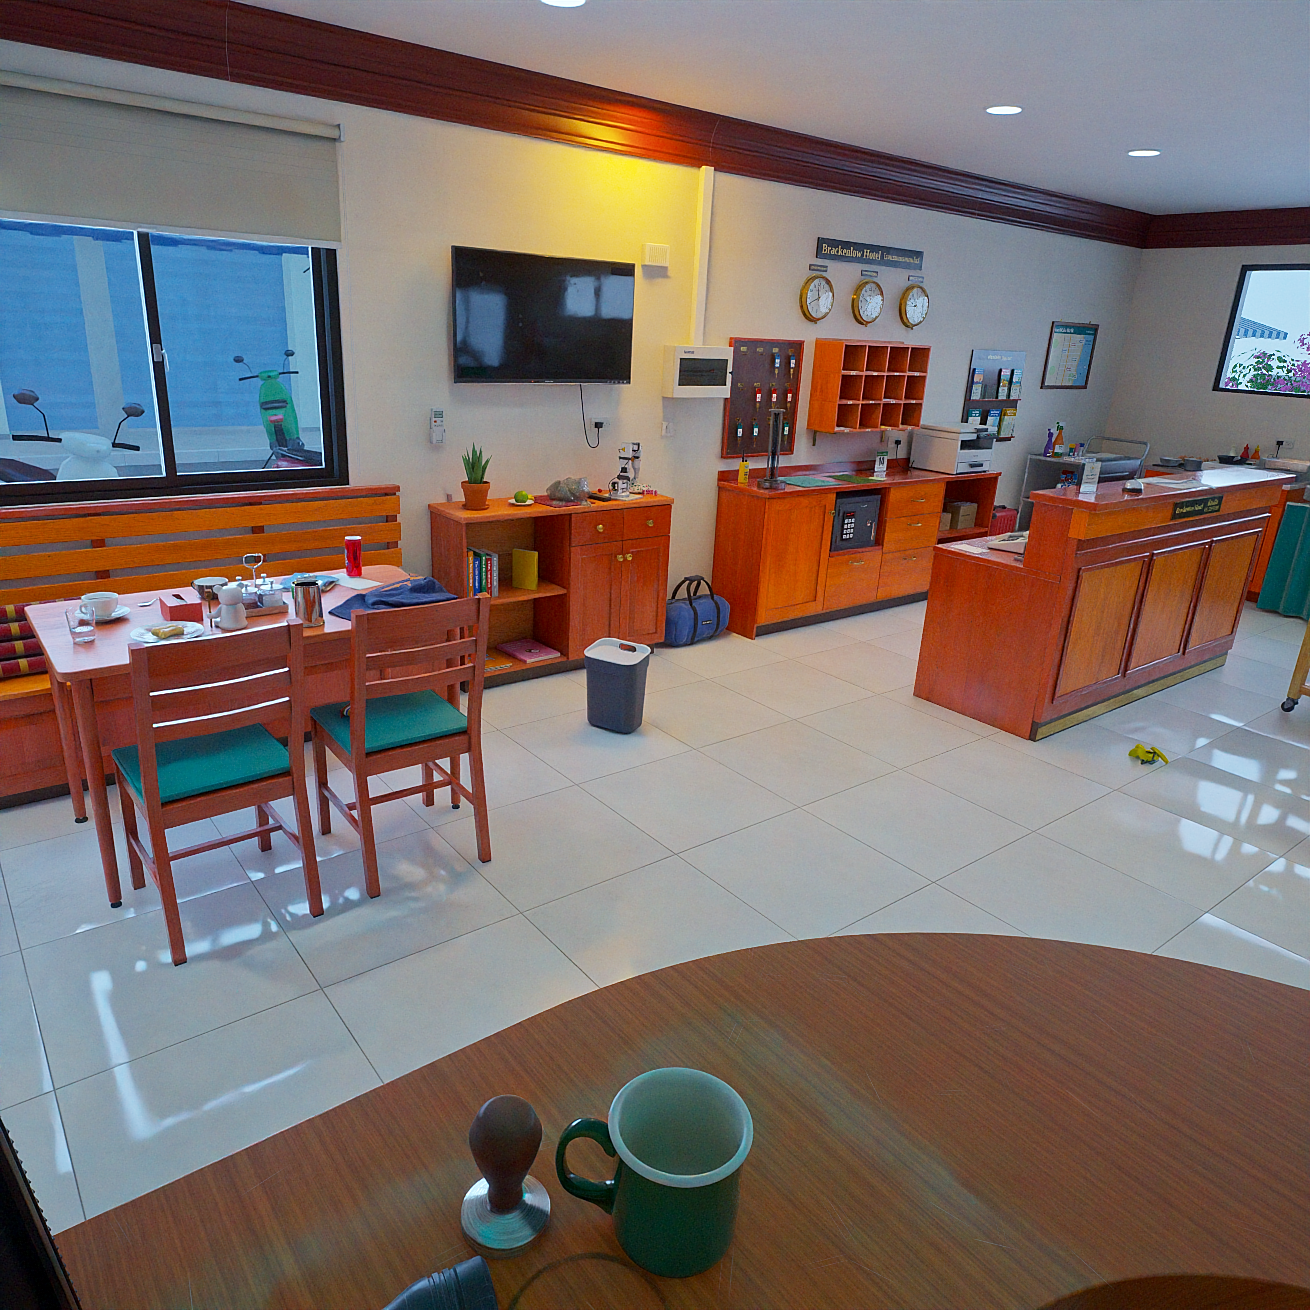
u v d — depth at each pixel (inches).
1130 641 176.81
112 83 125.60
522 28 133.71
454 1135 26.72
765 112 177.53
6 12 116.76
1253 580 264.27
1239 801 147.91
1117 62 135.33
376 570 140.12
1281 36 120.88
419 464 167.69
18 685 124.46
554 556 181.70
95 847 119.71
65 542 137.61
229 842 109.07
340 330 153.48
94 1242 23.19
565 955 104.00
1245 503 188.30
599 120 168.76
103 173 127.20
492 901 112.85
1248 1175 26.77
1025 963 35.40
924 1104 28.65
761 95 164.82
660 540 189.64
